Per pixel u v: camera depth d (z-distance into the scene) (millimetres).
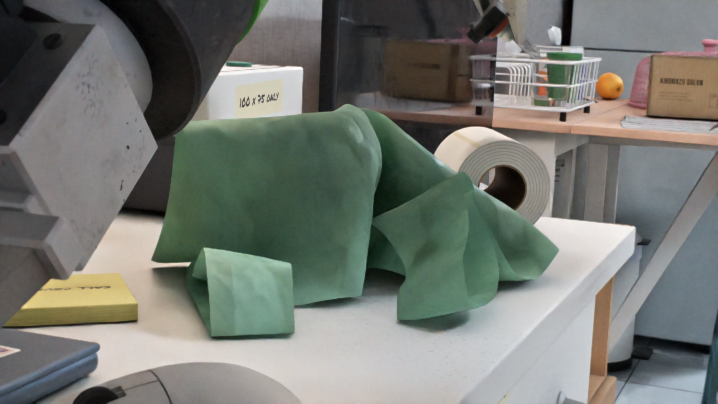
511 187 982
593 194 2422
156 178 966
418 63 1674
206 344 621
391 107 1589
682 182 3226
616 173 2919
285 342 631
